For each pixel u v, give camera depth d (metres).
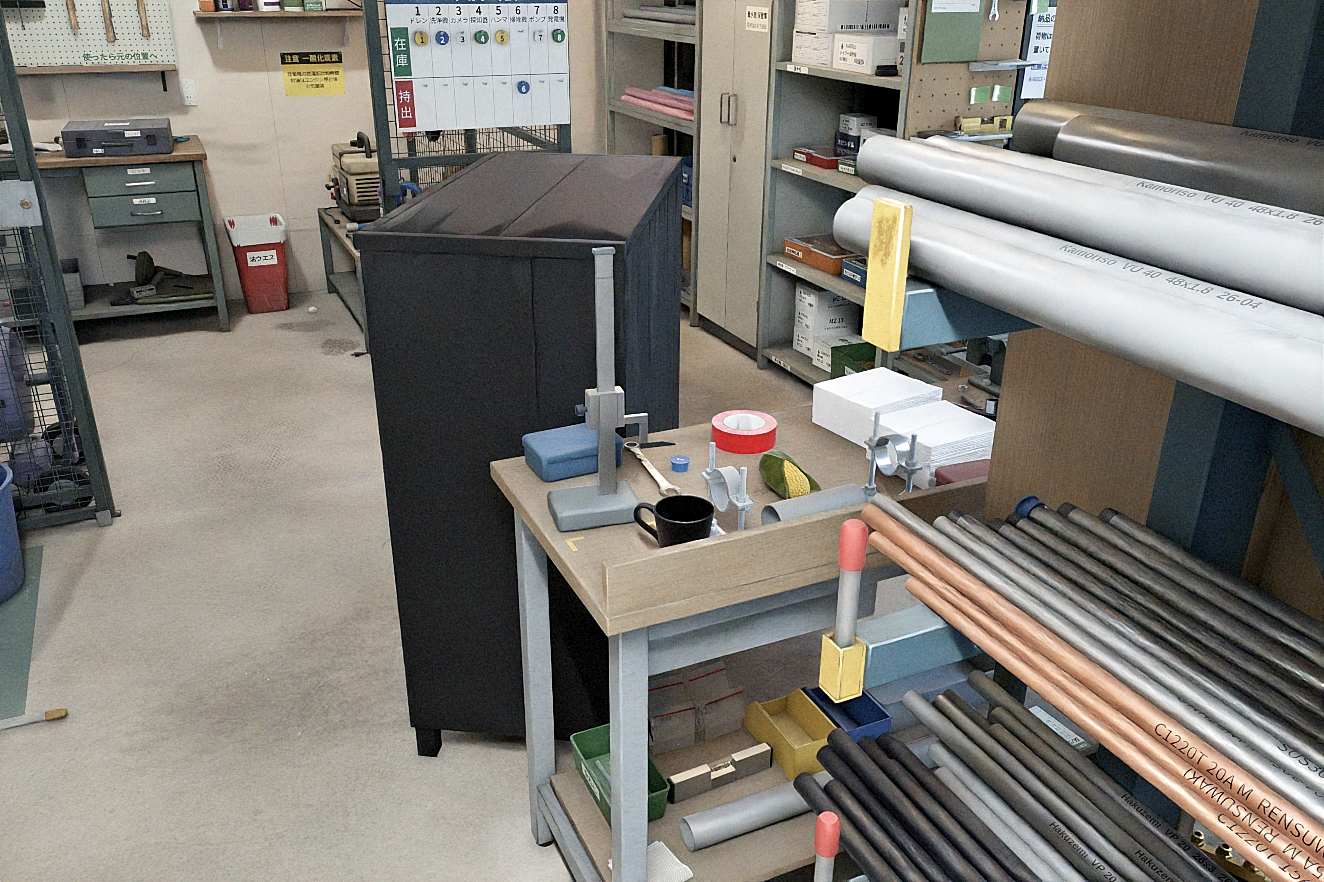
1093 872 1.150
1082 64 1.350
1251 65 0.994
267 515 3.527
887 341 0.883
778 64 4.285
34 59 4.974
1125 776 1.285
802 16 4.190
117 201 4.829
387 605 3.042
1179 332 0.664
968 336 0.916
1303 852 0.759
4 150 4.809
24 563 3.238
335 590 3.112
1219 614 1.016
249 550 3.319
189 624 2.949
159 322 5.376
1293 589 1.206
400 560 2.230
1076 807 1.236
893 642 1.019
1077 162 1.001
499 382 2.039
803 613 1.722
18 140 2.982
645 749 1.621
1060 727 2.294
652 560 1.456
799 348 4.752
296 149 5.606
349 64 5.562
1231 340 0.637
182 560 3.261
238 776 2.404
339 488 3.711
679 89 5.922
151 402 4.412
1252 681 0.930
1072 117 1.084
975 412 2.043
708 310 5.210
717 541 1.494
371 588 3.123
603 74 6.146
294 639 2.887
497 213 2.121
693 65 5.960
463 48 3.409
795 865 1.949
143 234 5.451
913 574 1.114
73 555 3.284
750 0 4.400
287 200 5.679
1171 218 0.746
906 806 1.228
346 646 2.860
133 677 2.732
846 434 2.016
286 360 4.886
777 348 4.789
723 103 4.742
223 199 5.547
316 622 2.962
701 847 1.952
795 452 1.961
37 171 3.064
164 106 5.282
